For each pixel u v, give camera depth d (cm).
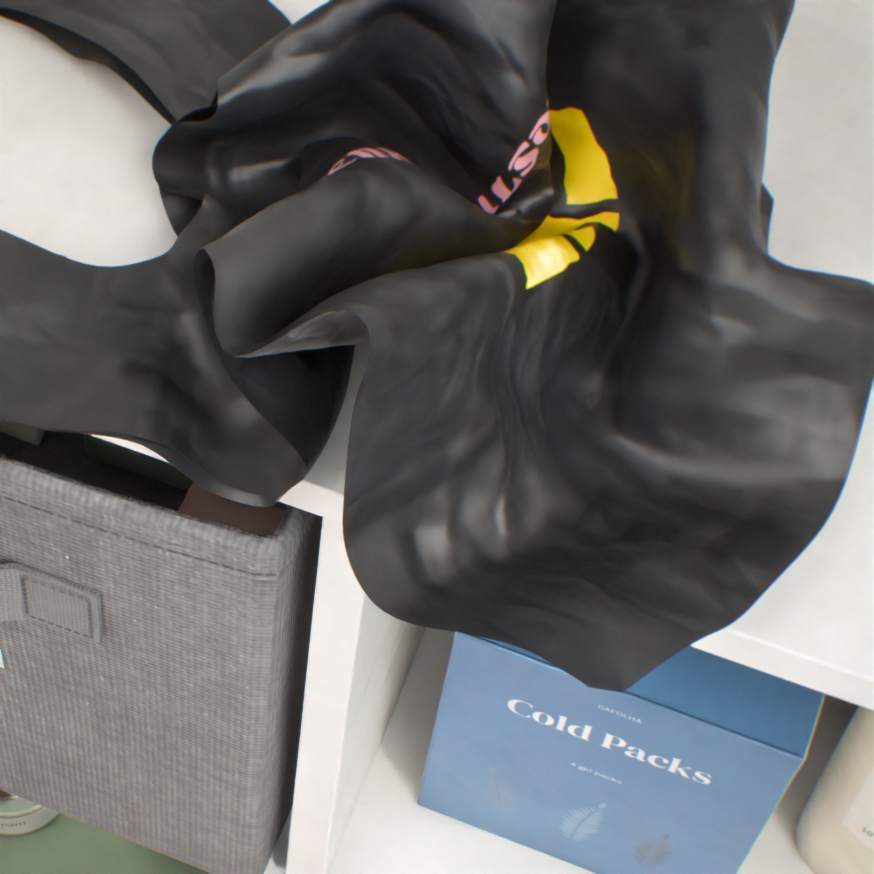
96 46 65.6
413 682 90.4
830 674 58.2
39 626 71.9
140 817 83.8
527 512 59.2
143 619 68.6
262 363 57.1
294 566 65.4
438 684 90.4
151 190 64.7
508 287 56.3
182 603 66.8
